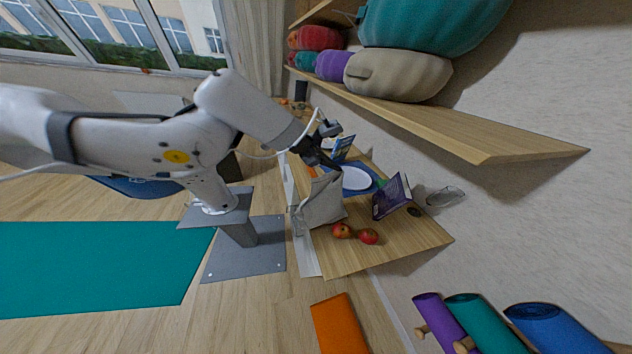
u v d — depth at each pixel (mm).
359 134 1014
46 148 126
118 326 746
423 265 667
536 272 375
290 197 1461
